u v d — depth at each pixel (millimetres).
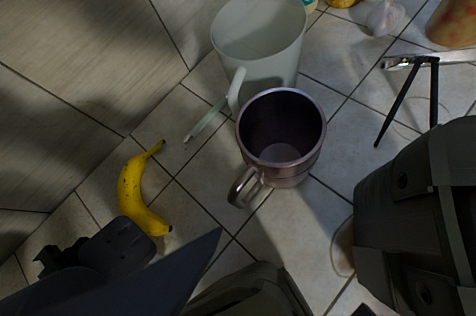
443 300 117
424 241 137
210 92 414
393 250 178
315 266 278
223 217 325
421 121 312
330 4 419
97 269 166
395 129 316
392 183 173
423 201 141
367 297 256
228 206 329
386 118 298
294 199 312
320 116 203
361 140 321
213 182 348
